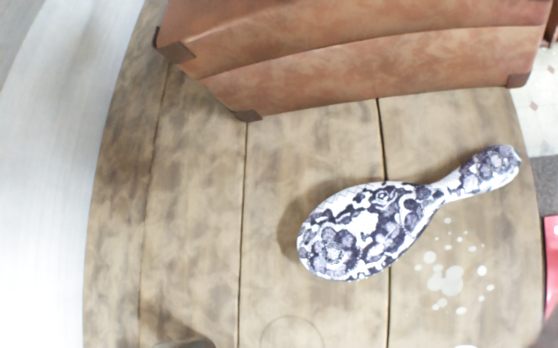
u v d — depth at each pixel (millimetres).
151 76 491
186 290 347
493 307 209
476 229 236
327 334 268
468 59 224
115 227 430
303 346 274
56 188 424
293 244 308
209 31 227
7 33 304
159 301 360
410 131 287
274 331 291
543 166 835
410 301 246
